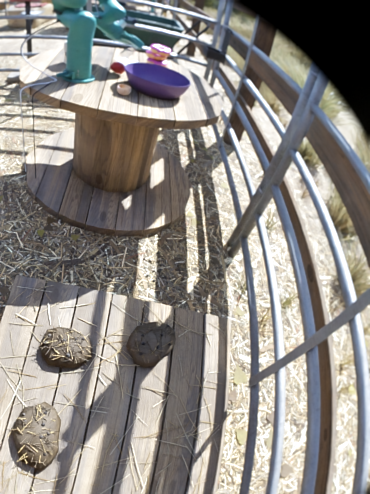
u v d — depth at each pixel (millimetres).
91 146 1335
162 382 1043
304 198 1651
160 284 1321
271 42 1031
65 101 936
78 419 995
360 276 1175
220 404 995
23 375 1064
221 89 2442
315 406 589
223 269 1357
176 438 953
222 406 991
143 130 1200
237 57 2775
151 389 1033
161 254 1392
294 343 1177
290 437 989
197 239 1436
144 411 1000
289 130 788
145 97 967
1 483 903
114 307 1174
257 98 1013
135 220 1432
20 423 957
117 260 1377
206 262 1374
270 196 1009
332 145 657
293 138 763
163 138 1844
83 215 1445
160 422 981
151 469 912
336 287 1315
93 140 1298
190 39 1508
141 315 1159
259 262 1379
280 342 850
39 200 1506
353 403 1011
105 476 909
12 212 1510
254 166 1761
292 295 1292
